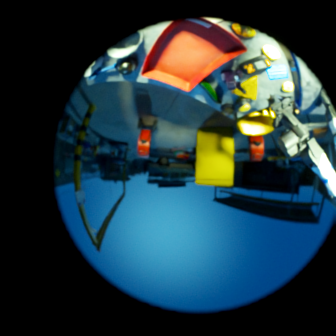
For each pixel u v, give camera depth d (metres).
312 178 3.037
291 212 2.963
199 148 1.982
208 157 1.925
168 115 1.463
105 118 1.035
